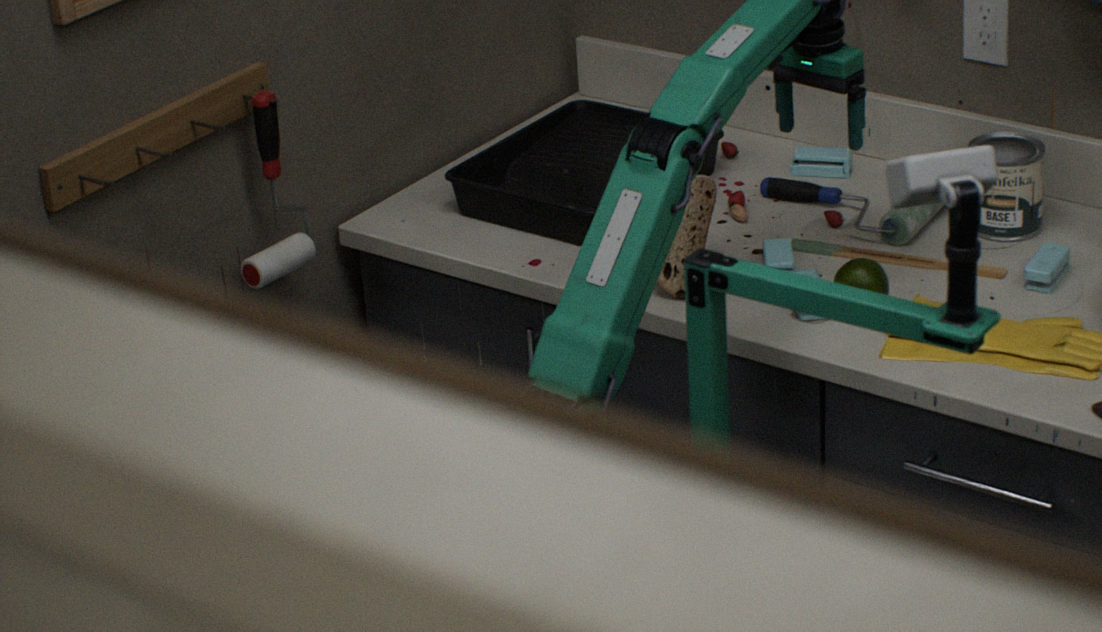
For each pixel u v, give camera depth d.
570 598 0.315
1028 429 2.433
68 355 0.396
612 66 3.352
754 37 2.477
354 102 3.014
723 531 0.329
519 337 2.934
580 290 2.412
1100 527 2.462
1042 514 2.507
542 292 2.828
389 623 0.335
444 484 0.347
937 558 0.318
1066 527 2.493
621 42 3.346
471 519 0.337
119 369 0.390
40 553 0.419
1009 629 0.300
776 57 2.581
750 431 2.743
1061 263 2.713
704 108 2.420
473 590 0.320
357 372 0.383
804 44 2.607
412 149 3.148
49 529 0.389
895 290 2.733
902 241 2.839
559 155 3.113
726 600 0.312
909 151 3.074
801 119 3.170
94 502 0.374
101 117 2.621
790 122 2.723
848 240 2.874
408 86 3.105
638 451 0.364
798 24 2.526
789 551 0.322
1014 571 0.324
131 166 2.660
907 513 0.333
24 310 0.415
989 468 2.528
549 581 0.320
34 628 0.434
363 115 3.038
